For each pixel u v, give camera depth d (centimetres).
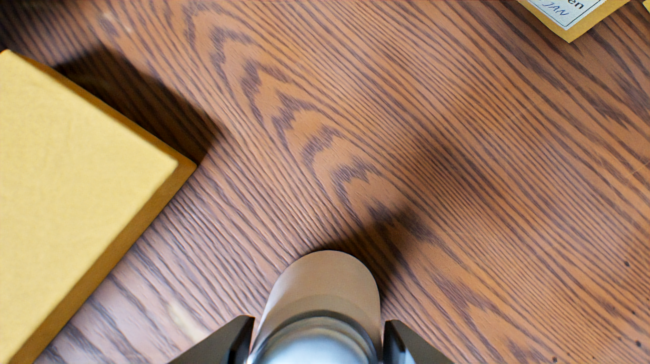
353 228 23.2
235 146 23.0
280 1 25.4
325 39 25.4
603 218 26.2
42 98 19.0
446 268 23.6
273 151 23.3
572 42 28.9
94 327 19.8
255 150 23.1
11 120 18.6
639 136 28.2
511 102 26.9
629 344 24.6
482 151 25.7
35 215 17.9
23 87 19.0
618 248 25.9
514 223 25.0
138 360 19.8
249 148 23.1
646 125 28.5
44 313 17.2
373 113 24.9
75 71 22.3
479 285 23.8
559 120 27.2
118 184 18.8
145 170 19.1
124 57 22.9
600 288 25.1
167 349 20.2
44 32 22.4
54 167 18.5
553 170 26.3
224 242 21.7
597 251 25.6
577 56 28.7
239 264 21.6
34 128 18.7
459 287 23.5
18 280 17.3
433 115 25.6
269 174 23.0
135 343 20.0
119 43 23.0
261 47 24.5
